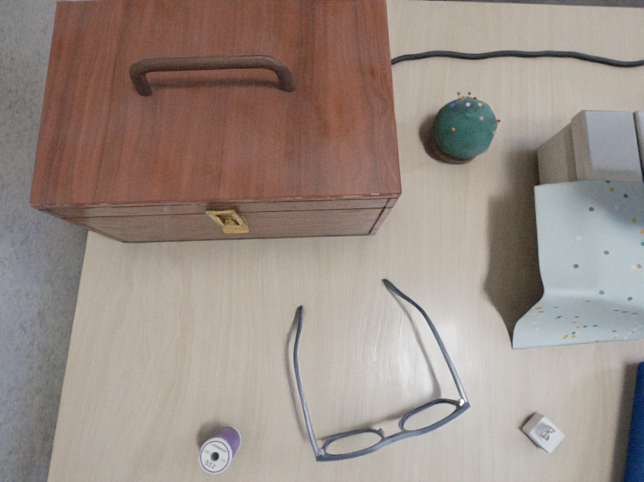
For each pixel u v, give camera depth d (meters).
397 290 0.378
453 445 0.366
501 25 0.464
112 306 0.394
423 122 0.437
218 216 0.314
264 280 0.400
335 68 0.296
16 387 0.385
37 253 0.408
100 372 0.381
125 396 0.376
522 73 0.450
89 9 0.308
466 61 0.454
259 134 0.285
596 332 0.377
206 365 0.382
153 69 0.260
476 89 0.446
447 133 0.387
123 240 0.395
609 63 0.448
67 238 0.456
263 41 0.301
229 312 0.393
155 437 0.368
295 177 0.277
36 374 0.413
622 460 0.362
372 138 0.284
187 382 0.378
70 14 0.307
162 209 0.291
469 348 0.385
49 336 0.431
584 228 0.326
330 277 0.400
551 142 0.390
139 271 0.402
